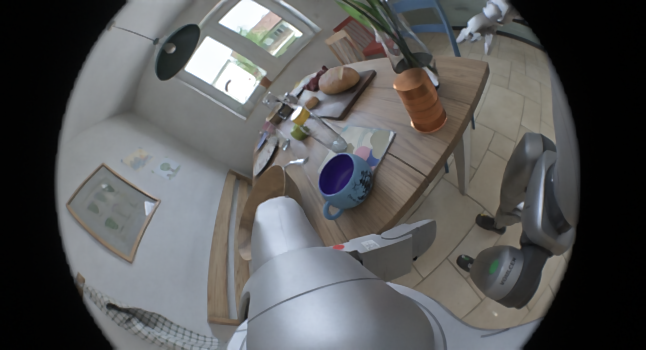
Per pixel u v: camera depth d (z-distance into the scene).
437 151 0.220
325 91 0.575
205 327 0.403
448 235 0.651
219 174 1.513
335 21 1.253
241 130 1.639
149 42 0.487
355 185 0.257
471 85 0.183
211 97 1.409
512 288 0.062
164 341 0.166
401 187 0.251
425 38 1.309
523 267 0.061
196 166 1.310
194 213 0.919
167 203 0.775
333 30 1.274
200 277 0.613
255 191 0.488
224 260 0.781
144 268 0.376
